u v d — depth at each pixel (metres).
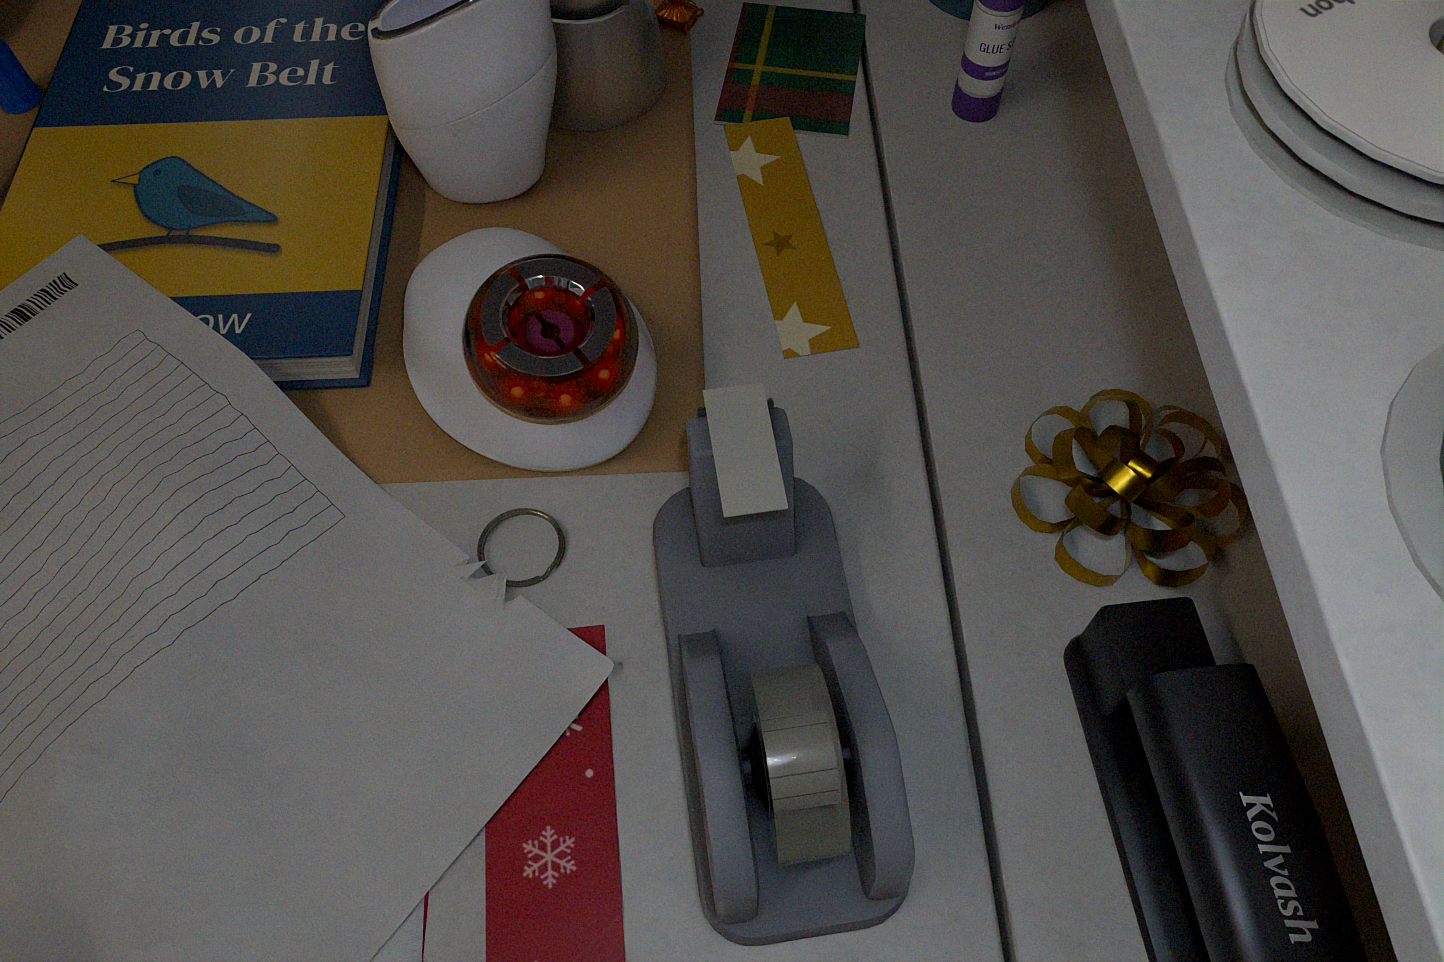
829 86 0.497
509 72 0.402
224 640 0.344
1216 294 0.199
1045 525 0.374
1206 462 0.372
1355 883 0.323
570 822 0.332
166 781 0.319
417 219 0.458
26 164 0.445
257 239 0.423
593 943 0.315
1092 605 0.368
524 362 0.353
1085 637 0.344
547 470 0.387
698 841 0.317
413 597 0.370
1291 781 0.282
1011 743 0.344
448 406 0.392
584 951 0.314
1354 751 0.161
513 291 0.363
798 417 0.407
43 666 0.337
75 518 0.361
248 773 0.330
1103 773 0.332
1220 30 0.235
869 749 0.287
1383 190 0.199
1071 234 0.452
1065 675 0.356
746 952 0.314
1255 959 0.262
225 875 0.316
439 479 0.394
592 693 0.350
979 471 0.395
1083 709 0.343
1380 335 0.194
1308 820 0.276
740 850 0.281
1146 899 0.313
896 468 0.396
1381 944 0.314
